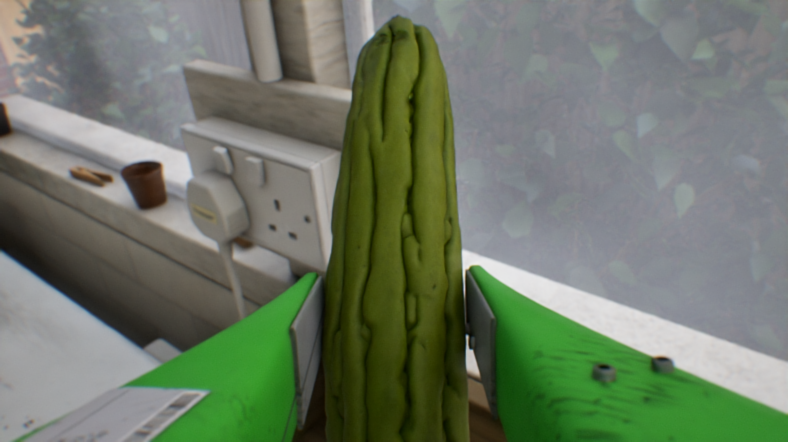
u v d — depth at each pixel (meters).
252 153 0.410
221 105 0.461
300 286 0.141
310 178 0.382
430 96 0.171
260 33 0.398
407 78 0.170
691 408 0.071
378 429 0.127
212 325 0.670
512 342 0.101
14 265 0.761
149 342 0.833
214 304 0.641
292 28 0.401
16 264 0.764
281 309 0.122
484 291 0.132
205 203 0.435
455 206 0.160
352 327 0.138
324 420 0.502
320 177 0.385
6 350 0.617
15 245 1.046
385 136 0.159
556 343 0.095
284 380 0.105
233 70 0.447
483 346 0.125
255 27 0.396
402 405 0.129
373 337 0.135
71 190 0.755
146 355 0.602
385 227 0.146
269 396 0.094
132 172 0.677
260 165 0.405
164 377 0.088
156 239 0.660
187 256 0.630
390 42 0.182
